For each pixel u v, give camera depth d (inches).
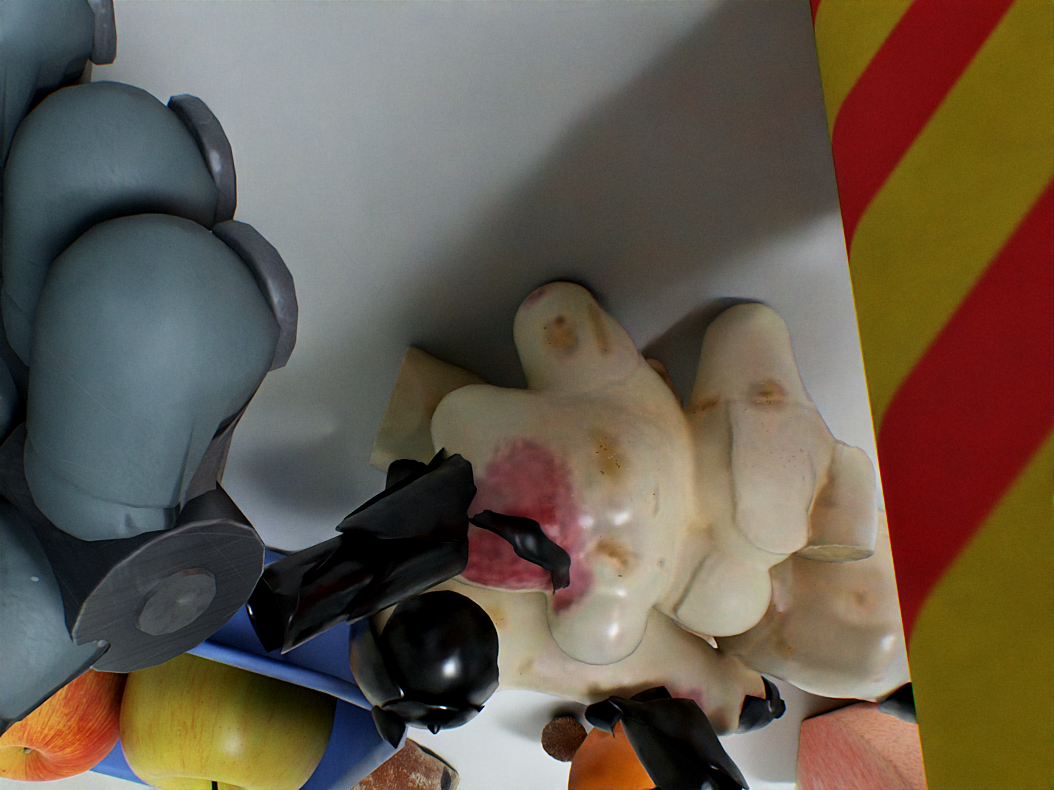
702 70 5.89
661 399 7.14
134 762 11.90
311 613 5.88
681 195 6.67
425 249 7.47
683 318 7.64
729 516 6.76
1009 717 2.36
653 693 7.58
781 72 5.82
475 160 6.70
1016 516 2.59
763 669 7.97
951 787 2.39
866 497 7.01
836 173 3.99
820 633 7.50
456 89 6.27
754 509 6.64
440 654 7.27
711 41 5.73
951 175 3.38
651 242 7.06
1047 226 2.96
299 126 6.70
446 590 7.58
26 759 13.15
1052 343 2.75
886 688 7.75
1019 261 2.98
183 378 2.31
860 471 7.17
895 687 7.74
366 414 9.38
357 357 8.68
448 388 7.95
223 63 6.38
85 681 12.71
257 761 11.56
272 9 6.01
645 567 6.72
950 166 3.40
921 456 2.92
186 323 2.28
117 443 2.40
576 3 5.67
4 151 3.14
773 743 14.77
